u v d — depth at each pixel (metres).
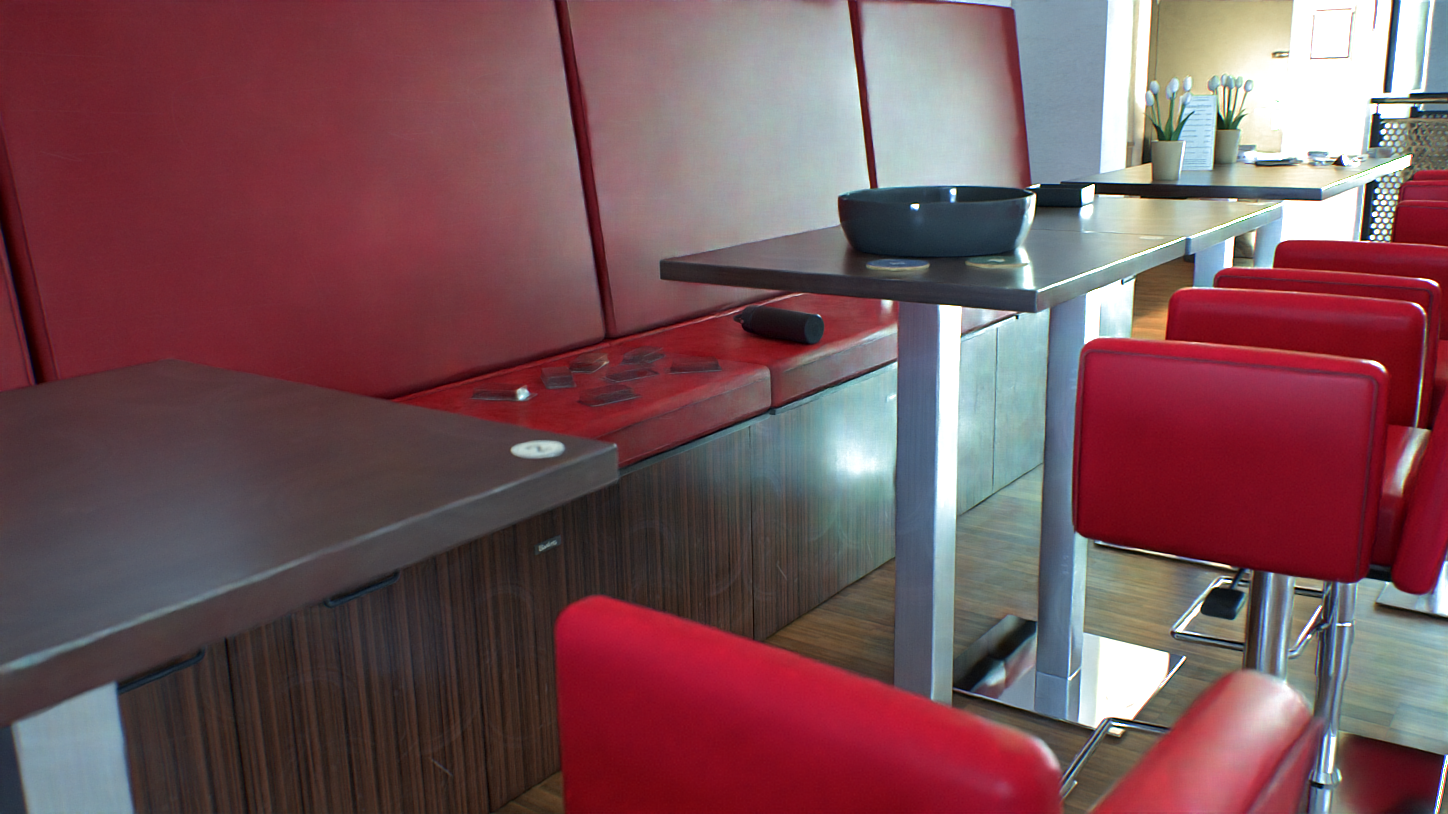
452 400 2.555
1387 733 2.583
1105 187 3.306
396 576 2.059
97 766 0.990
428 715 2.213
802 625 3.165
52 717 0.956
